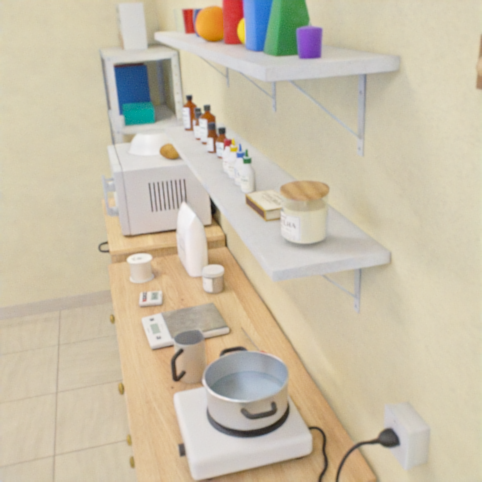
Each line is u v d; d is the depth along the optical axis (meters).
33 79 3.162
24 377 3.008
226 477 1.147
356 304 1.122
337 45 1.047
